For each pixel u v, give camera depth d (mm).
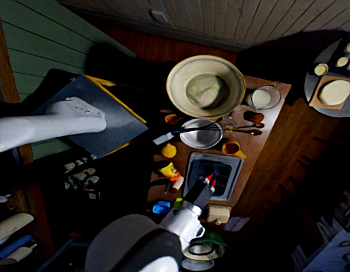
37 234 826
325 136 1639
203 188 341
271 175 1844
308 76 664
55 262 2496
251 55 1300
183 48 1267
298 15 720
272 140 1645
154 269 137
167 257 151
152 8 877
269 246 2443
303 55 1145
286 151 1707
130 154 1634
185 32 1097
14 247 759
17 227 705
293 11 700
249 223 2200
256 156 649
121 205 1996
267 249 2476
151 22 1048
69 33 674
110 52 933
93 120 498
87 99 515
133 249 149
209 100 490
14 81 539
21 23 516
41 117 373
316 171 1834
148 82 1372
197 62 399
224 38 1095
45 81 635
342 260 1348
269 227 2247
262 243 2406
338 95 665
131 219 220
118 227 201
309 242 1221
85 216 1180
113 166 1452
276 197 1998
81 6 998
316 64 645
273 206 2066
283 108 1500
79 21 701
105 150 598
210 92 474
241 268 2697
